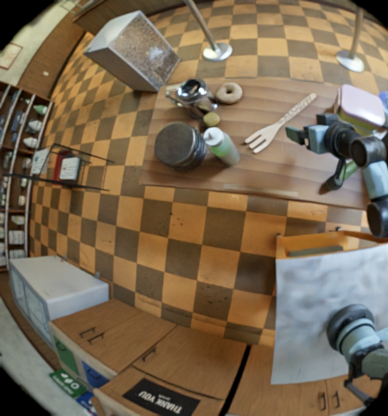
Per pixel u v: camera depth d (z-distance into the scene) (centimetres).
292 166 55.9
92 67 243.6
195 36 179.4
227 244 156.6
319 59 133.3
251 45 156.6
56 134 256.5
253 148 60.0
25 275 140.2
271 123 58.4
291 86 56.2
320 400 59.8
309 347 47.8
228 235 156.7
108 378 81.3
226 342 136.3
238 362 110.5
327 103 52.0
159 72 176.7
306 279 50.7
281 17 144.7
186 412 62.5
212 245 160.5
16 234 246.7
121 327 133.3
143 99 194.0
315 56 134.6
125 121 199.9
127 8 185.2
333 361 43.7
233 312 151.4
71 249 221.4
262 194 58.6
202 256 162.7
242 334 147.3
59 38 232.4
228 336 151.0
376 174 21.2
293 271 52.2
